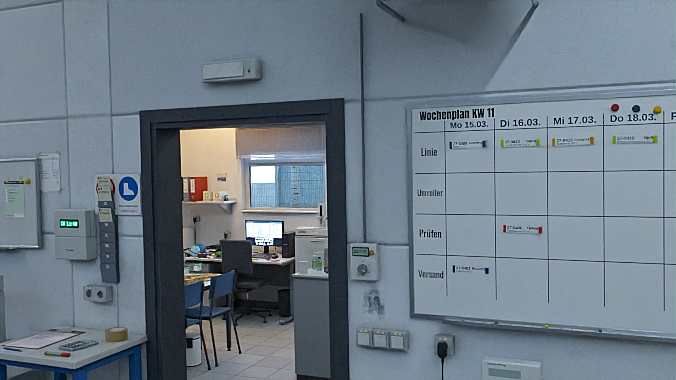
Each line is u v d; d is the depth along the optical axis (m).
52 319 3.568
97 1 3.352
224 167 8.492
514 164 2.541
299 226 8.091
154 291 3.273
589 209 2.439
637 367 2.410
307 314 5.465
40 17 3.512
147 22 3.232
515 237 2.551
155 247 3.270
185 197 8.440
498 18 2.557
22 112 3.593
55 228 3.425
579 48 2.444
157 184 3.250
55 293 3.551
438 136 2.656
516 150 2.536
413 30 2.695
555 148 2.478
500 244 2.575
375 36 2.762
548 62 2.489
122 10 3.290
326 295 5.387
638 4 2.359
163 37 3.197
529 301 2.540
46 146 3.533
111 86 3.341
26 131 3.587
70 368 2.867
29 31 3.548
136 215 3.309
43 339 3.241
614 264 2.413
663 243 2.346
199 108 3.121
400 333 2.724
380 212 2.785
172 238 3.358
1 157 3.672
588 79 2.436
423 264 2.704
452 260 2.654
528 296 2.541
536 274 2.525
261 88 2.991
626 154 2.382
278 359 6.152
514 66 2.540
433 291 2.692
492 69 2.574
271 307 8.292
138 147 3.286
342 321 2.868
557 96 2.464
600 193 2.422
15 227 3.626
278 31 2.944
